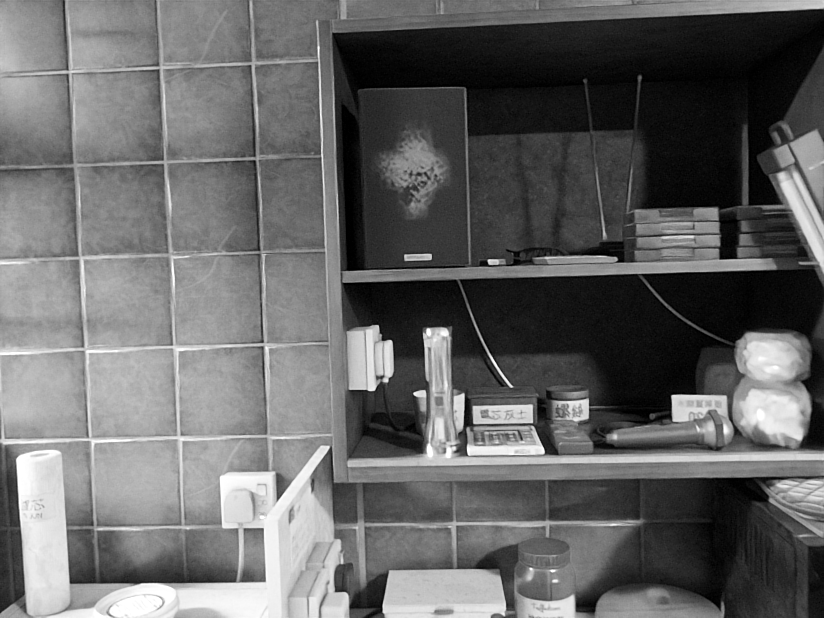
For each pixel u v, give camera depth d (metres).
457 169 1.005
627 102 1.292
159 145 1.218
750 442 1.042
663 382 1.317
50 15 1.215
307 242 1.214
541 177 1.308
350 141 1.117
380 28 0.968
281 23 1.195
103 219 1.231
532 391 1.210
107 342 1.243
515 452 1.000
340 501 1.236
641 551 1.215
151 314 1.236
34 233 1.238
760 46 1.093
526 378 1.331
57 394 1.253
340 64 1.038
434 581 1.167
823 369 1.015
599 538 1.216
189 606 1.145
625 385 1.322
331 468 1.231
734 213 0.980
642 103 1.291
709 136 1.288
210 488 1.248
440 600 1.100
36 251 1.240
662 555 1.212
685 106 1.287
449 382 1.017
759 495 1.028
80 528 1.267
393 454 1.036
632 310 1.313
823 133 0.997
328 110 0.978
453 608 1.085
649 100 1.290
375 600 1.243
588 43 1.052
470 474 0.996
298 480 1.030
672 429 1.000
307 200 1.210
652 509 1.208
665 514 1.208
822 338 1.015
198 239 1.223
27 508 1.114
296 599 0.904
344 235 1.032
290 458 1.237
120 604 1.070
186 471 1.248
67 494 1.262
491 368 1.333
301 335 1.223
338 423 1.002
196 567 1.257
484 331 1.330
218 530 1.251
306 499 1.025
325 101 0.978
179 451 1.249
